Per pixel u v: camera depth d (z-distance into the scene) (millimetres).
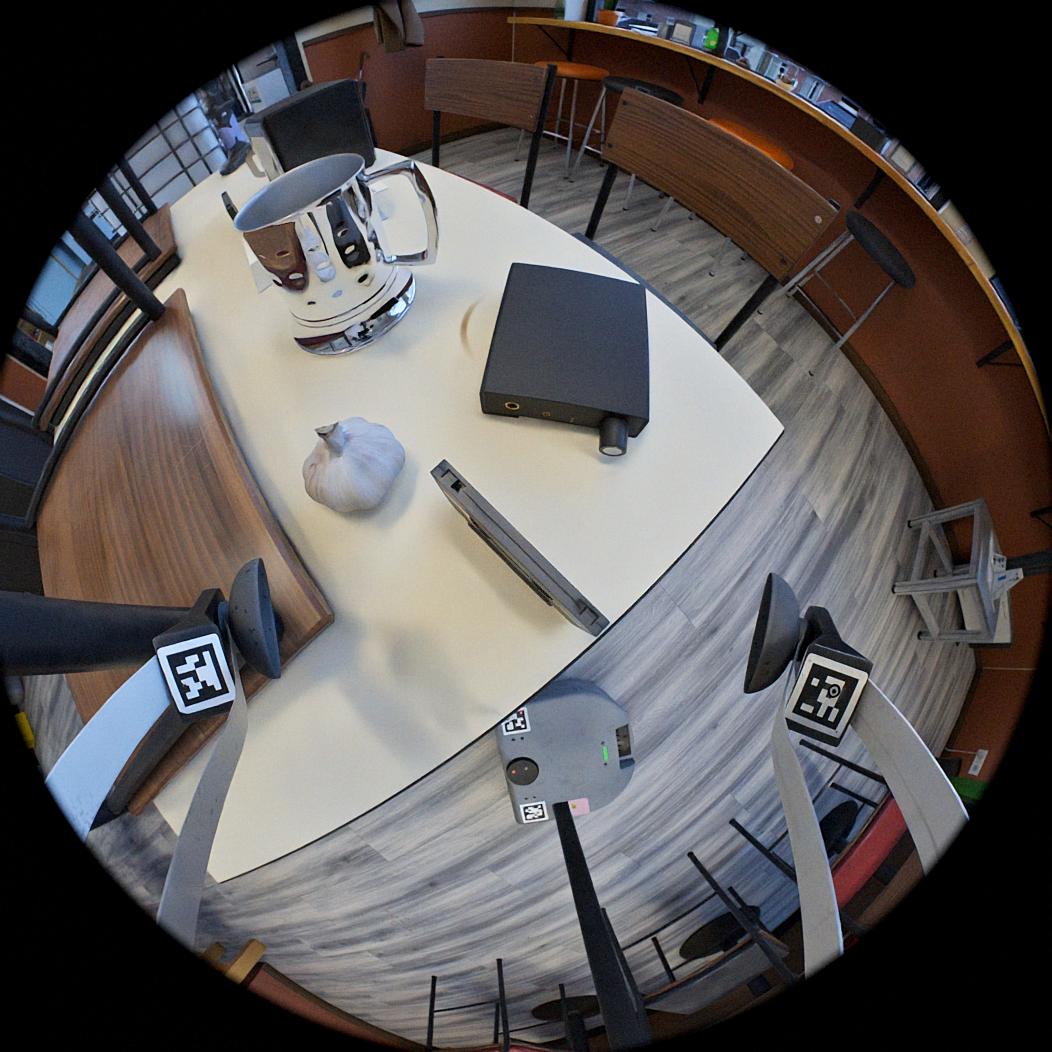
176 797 163
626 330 210
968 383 572
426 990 590
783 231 311
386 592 208
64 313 216
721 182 322
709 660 919
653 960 657
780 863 520
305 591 168
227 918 577
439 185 280
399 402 229
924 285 540
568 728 734
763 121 558
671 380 238
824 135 412
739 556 974
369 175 135
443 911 733
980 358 451
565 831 577
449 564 212
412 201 273
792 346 1136
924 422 914
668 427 231
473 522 183
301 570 175
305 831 172
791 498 1013
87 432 181
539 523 217
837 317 1063
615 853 800
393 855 779
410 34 429
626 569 214
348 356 235
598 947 246
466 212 269
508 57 848
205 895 599
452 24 499
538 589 193
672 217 1256
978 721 625
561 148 1374
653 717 889
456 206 271
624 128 344
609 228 1207
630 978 396
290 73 428
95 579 158
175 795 163
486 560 213
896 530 1013
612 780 710
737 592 955
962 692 857
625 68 676
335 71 547
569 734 731
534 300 212
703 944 643
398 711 195
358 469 178
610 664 915
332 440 157
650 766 861
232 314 246
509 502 219
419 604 207
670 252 1195
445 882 765
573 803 697
